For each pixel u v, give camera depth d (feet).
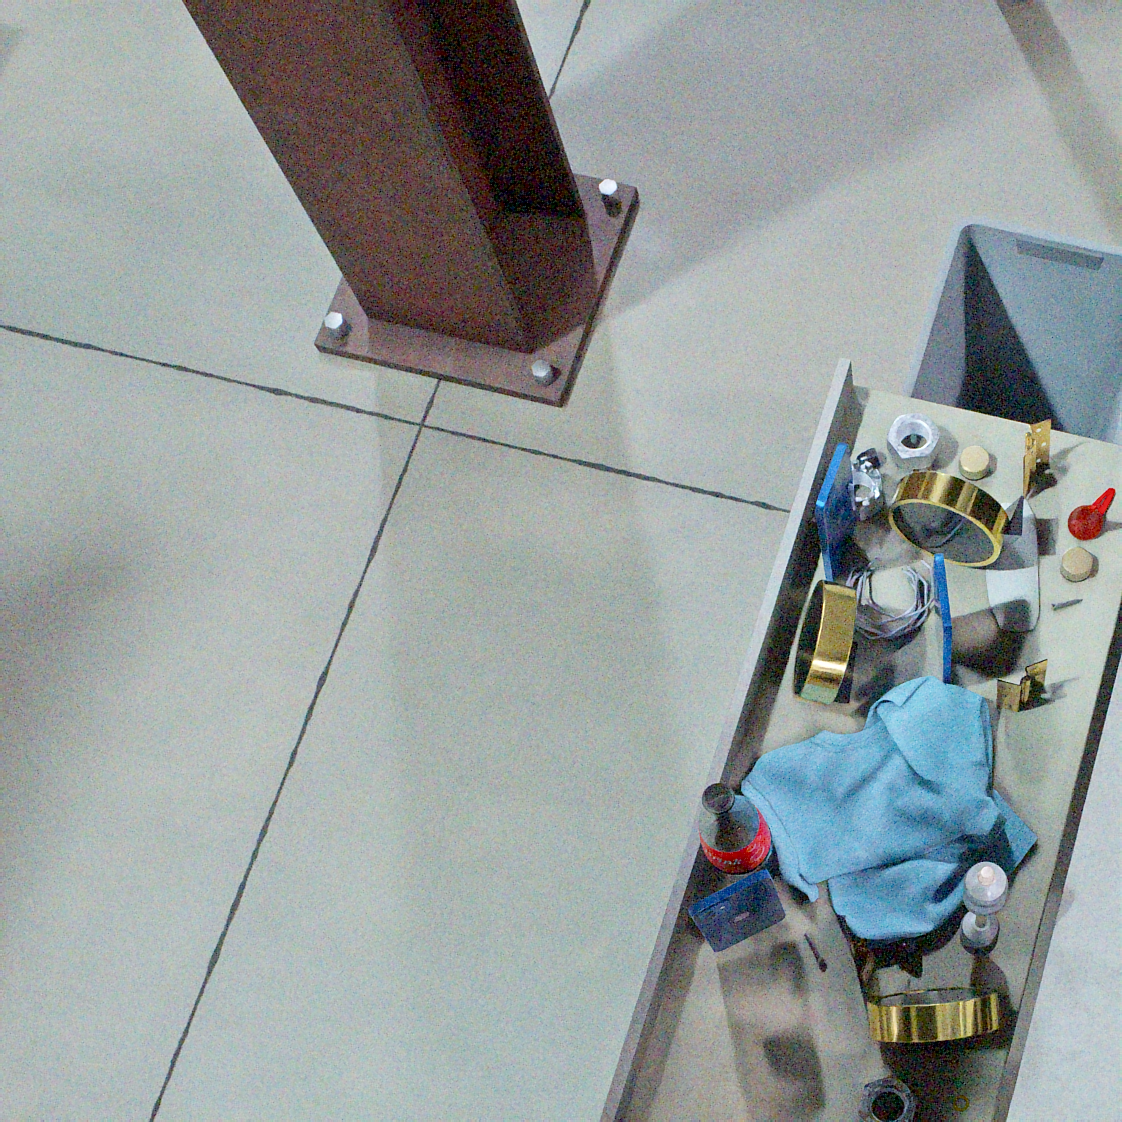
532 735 6.723
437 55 6.413
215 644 6.840
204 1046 6.373
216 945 6.484
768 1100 4.342
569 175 7.057
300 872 6.565
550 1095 6.314
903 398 4.922
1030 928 4.468
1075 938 4.021
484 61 6.463
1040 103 7.571
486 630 6.853
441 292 6.819
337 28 5.355
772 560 6.936
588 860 6.574
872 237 7.375
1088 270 6.012
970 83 7.604
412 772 6.681
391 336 7.169
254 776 6.679
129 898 6.538
